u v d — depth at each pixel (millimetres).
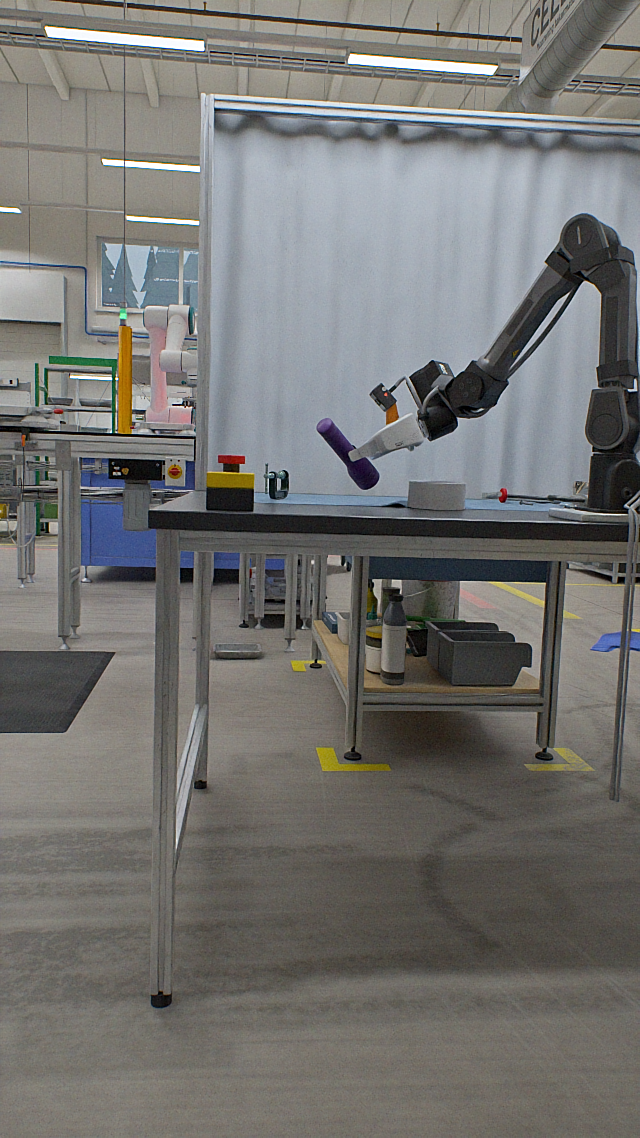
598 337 2087
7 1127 1032
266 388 2050
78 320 12023
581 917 1554
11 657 3359
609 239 1259
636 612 5054
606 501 1243
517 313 1332
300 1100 1087
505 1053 1187
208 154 1929
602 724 2756
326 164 1997
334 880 1656
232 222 2002
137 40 6518
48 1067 1132
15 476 8615
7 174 11708
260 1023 1230
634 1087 1133
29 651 3471
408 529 1188
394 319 2054
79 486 3724
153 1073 1126
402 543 1201
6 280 11638
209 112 1918
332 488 2082
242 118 1969
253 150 1973
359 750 2418
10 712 2640
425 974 1362
